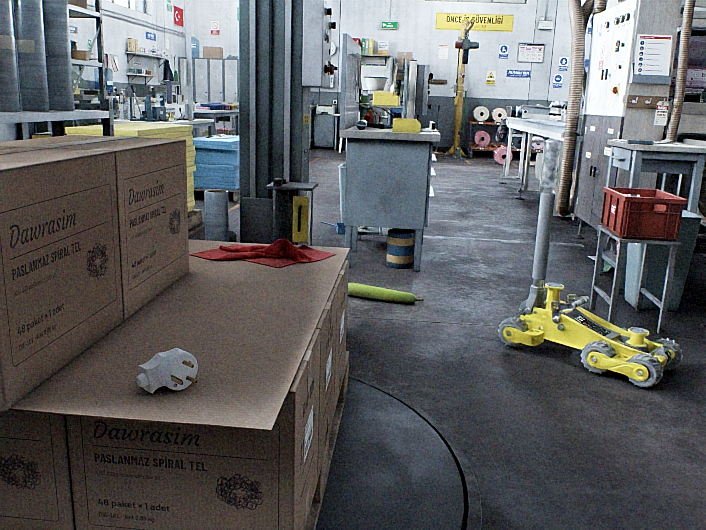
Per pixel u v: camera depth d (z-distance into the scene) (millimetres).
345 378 2059
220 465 1091
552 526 1624
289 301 1495
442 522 1507
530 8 13071
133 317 1346
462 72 13085
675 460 1953
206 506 1112
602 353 2533
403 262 4086
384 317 3163
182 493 1111
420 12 13269
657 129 4158
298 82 2526
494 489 1774
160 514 1125
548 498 1741
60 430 1101
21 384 964
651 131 4164
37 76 2473
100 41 5073
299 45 2492
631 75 4069
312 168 9843
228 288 1573
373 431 1915
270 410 967
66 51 2653
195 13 13650
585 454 1971
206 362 1131
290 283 1640
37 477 1128
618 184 4262
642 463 1930
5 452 1121
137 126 4584
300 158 2597
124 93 11029
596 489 1790
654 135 4169
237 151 6415
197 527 1124
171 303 1444
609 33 4515
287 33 2473
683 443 2056
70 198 1077
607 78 4509
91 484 1122
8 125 2836
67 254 1078
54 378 1047
